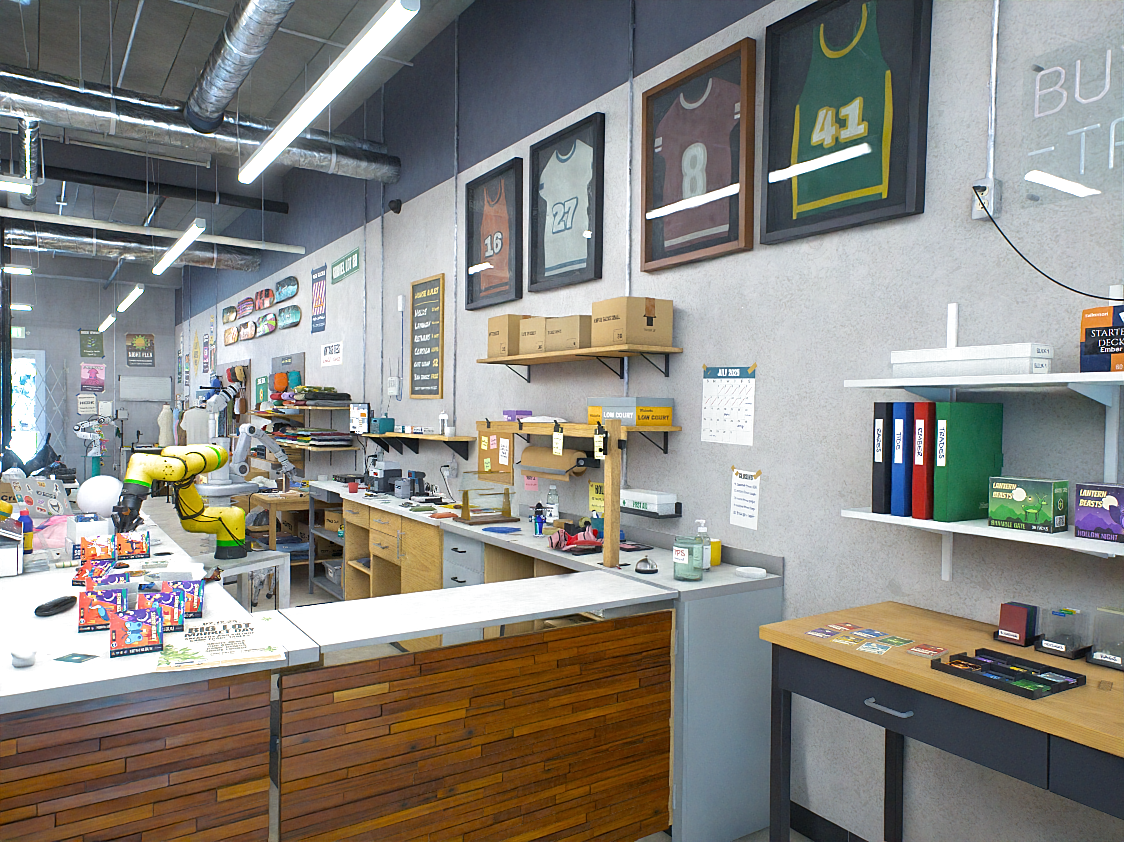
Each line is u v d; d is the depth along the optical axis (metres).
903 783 2.525
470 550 3.962
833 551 2.738
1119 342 1.873
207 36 5.489
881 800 2.590
